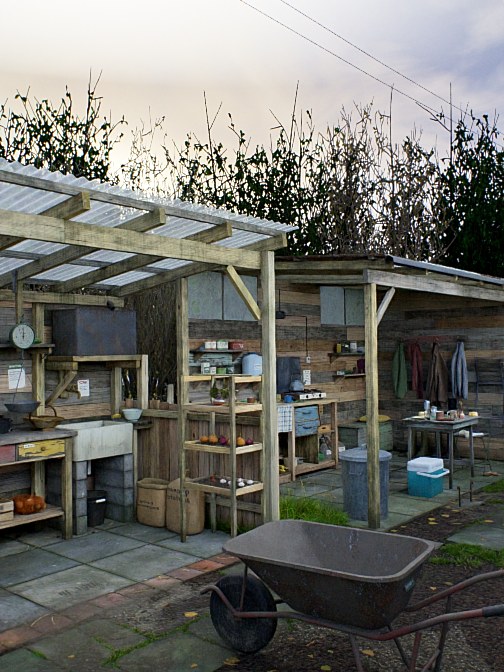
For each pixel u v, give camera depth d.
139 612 3.680
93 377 6.063
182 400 5.031
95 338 5.542
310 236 11.284
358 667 2.657
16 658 3.151
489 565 4.404
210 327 7.165
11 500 4.899
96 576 4.283
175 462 5.711
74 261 5.080
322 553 3.236
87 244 3.789
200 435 5.510
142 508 5.540
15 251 4.705
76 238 3.733
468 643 3.246
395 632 2.575
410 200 13.129
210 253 4.567
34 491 5.428
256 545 3.114
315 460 7.738
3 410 5.383
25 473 5.519
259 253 4.976
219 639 3.321
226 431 5.312
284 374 8.141
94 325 5.537
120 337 5.743
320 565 3.211
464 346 8.686
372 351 5.345
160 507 5.424
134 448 5.725
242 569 4.379
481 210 11.802
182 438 5.021
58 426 5.605
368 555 3.116
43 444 4.995
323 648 3.206
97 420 5.988
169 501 5.309
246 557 2.820
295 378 8.313
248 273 7.078
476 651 3.159
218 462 5.369
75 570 4.408
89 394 6.025
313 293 8.679
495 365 8.302
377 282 5.457
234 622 3.194
